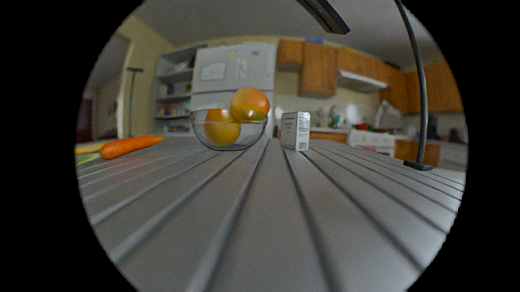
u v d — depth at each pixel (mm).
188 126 1822
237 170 188
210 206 93
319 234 69
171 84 1559
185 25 1121
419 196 88
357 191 123
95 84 1464
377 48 1384
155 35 1051
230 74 988
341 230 69
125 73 840
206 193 113
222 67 972
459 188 69
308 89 1459
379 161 263
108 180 88
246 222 80
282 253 55
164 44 1304
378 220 72
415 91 1263
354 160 273
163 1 582
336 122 1357
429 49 764
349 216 83
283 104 1800
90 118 1619
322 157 300
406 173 166
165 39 1276
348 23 1079
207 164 208
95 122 1832
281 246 60
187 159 229
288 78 1737
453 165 600
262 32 1537
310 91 1481
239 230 71
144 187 100
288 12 1091
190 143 480
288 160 268
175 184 121
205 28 1296
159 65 1315
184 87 1717
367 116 1825
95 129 1862
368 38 1238
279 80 1742
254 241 63
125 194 77
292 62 1415
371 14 783
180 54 1390
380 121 1837
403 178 145
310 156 308
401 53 1224
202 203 96
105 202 54
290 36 1612
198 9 898
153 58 1202
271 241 64
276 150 378
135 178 118
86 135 1534
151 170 151
